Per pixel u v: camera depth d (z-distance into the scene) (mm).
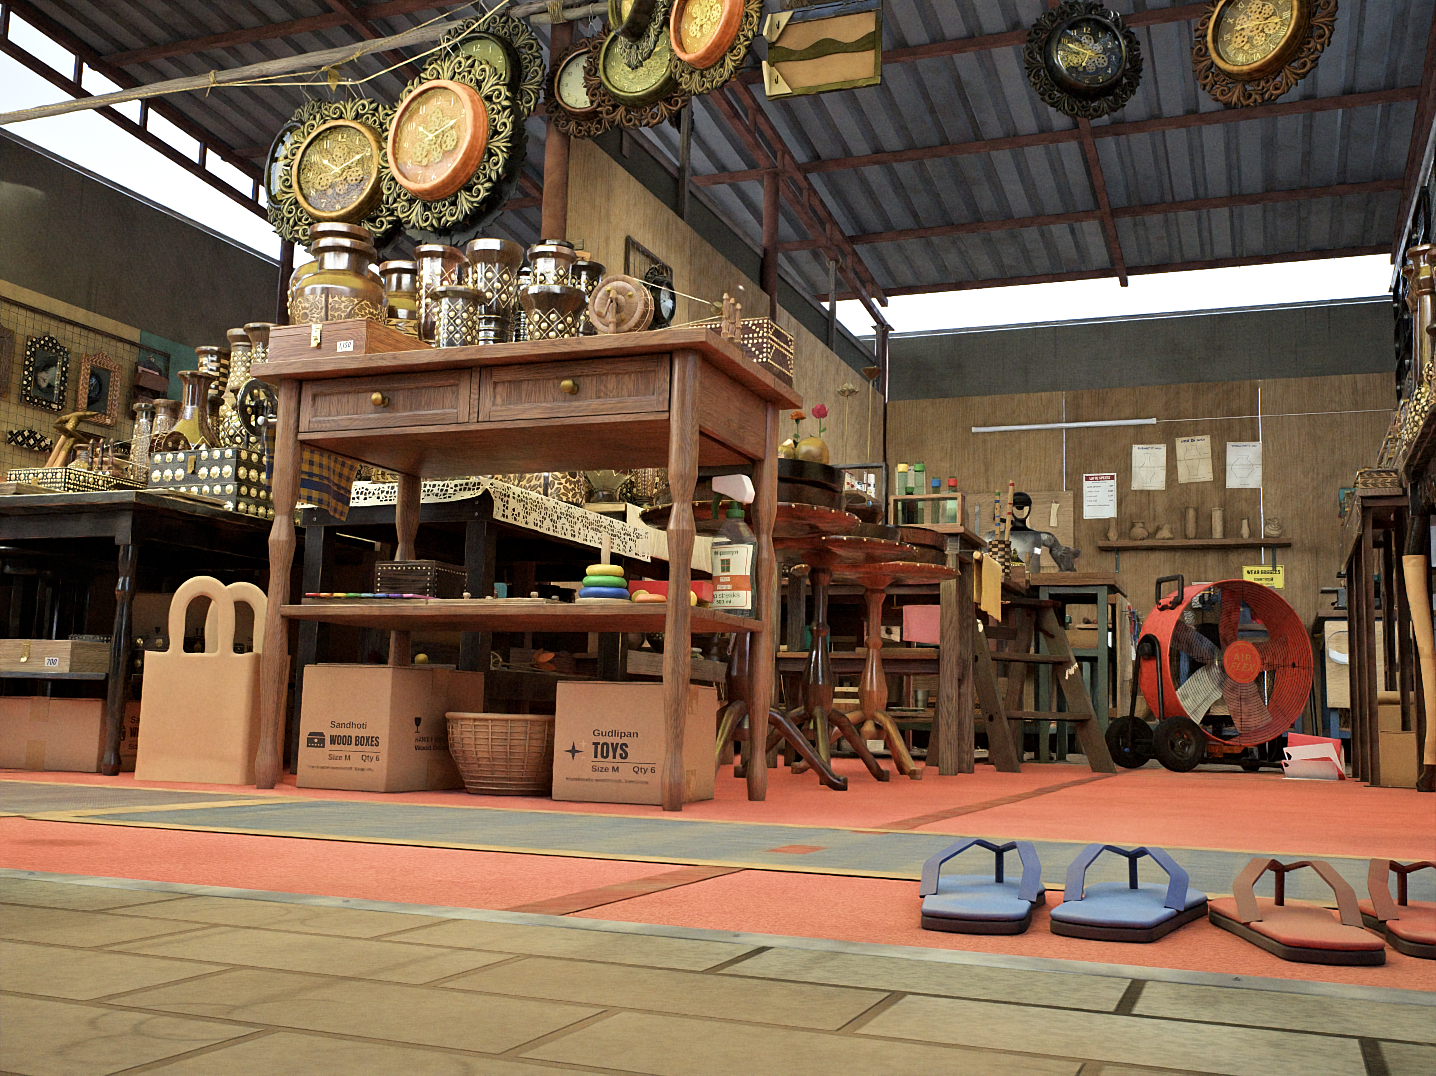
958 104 7538
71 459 7154
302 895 1034
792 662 4407
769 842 1624
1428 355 3730
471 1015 642
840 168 8176
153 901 987
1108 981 777
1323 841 1904
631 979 743
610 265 5768
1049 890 1224
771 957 825
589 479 3782
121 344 7610
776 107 7676
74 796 2084
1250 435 8911
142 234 7808
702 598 2339
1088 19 4604
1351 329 8798
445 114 4316
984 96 7413
